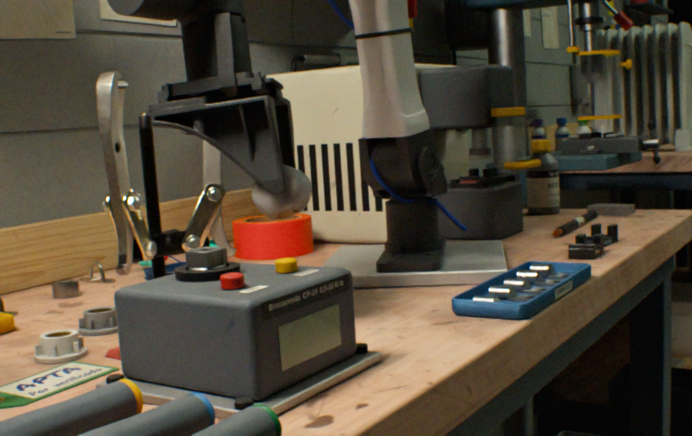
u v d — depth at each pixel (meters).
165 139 1.247
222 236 0.923
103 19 1.140
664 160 2.099
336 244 1.243
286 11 1.487
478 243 1.069
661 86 2.241
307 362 0.565
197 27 0.691
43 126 1.061
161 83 1.236
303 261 1.108
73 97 1.101
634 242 1.089
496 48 1.888
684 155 2.069
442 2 1.997
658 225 1.226
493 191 1.169
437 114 1.200
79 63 1.108
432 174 0.950
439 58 1.987
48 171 1.071
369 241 1.213
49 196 1.073
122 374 0.586
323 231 1.254
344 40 1.644
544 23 2.585
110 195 0.832
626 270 0.988
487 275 0.883
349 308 0.608
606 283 0.916
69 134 1.098
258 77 0.676
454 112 1.185
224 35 0.684
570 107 2.808
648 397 1.384
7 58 1.013
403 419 0.535
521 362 0.705
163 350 0.564
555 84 2.678
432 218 0.972
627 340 2.912
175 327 0.554
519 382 0.797
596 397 2.369
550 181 1.421
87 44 1.118
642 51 2.239
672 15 11.022
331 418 0.513
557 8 2.695
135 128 1.197
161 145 1.240
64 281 0.972
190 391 0.557
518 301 0.776
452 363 0.612
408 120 0.924
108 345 0.724
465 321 0.734
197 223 0.908
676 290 2.823
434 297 0.839
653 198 3.854
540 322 0.741
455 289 0.871
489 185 1.191
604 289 0.910
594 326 1.000
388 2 0.899
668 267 1.349
